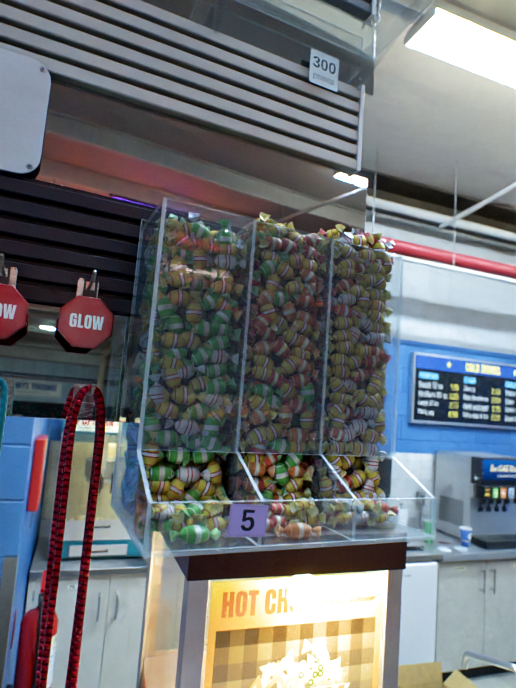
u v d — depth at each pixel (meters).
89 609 2.566
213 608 0.733
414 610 3.213
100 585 2.595
